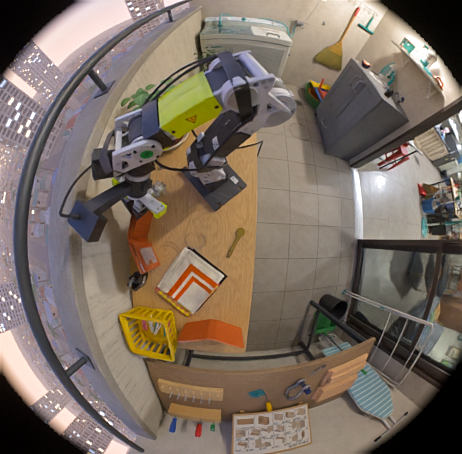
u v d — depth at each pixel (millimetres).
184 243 459
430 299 283
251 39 597
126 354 341
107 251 355
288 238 1256
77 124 231
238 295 449
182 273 440
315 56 802
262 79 110
